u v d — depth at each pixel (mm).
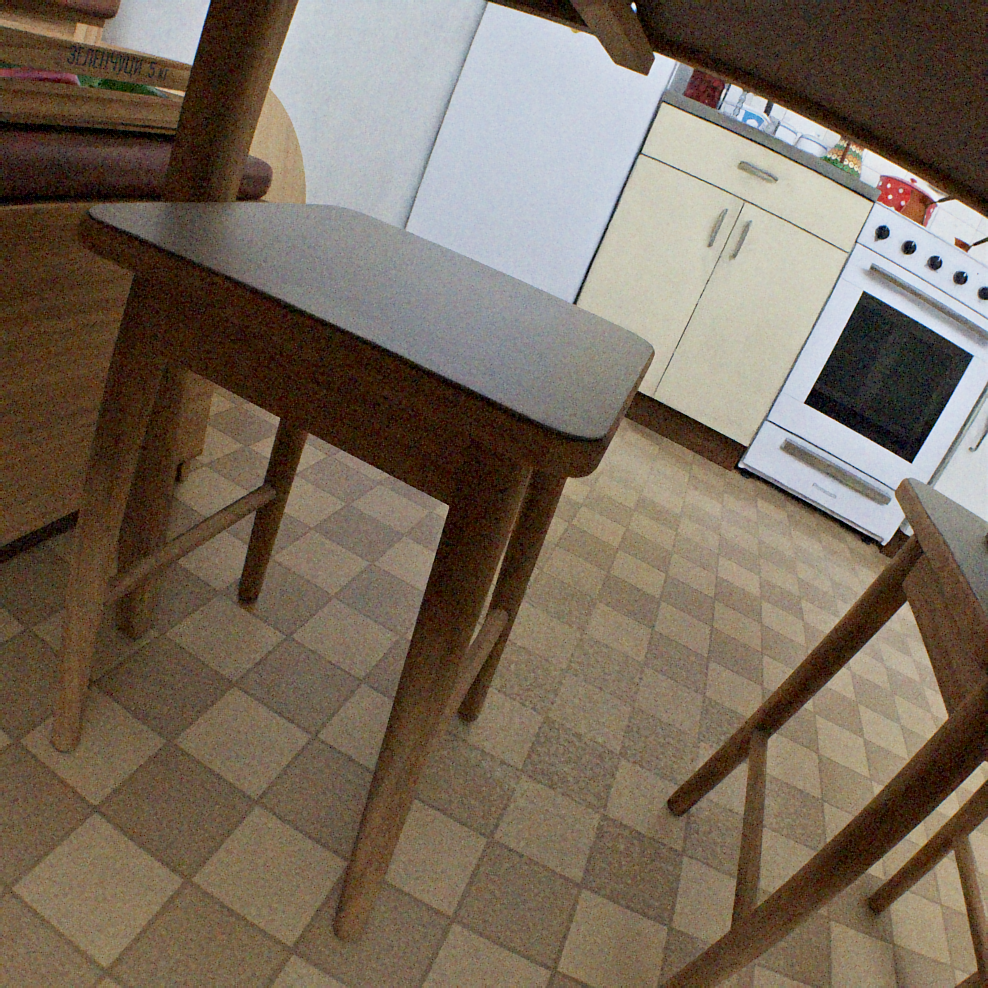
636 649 991
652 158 1662
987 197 304
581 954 542
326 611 808
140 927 418
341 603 832
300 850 534
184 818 512
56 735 497
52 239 501
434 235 1898
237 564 813
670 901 624
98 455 391
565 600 1032
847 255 1577
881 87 240
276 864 514
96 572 432
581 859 636
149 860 466
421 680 376
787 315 1676
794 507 1891
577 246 1791
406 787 410
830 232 1571
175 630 683
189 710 607
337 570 883
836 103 299
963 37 158
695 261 1703
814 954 610
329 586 850
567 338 447
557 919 567
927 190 1918
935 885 754
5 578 629
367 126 1505
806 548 1642
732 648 1096
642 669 954
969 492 1664
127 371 370
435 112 1758
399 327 328
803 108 327
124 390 374
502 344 372
